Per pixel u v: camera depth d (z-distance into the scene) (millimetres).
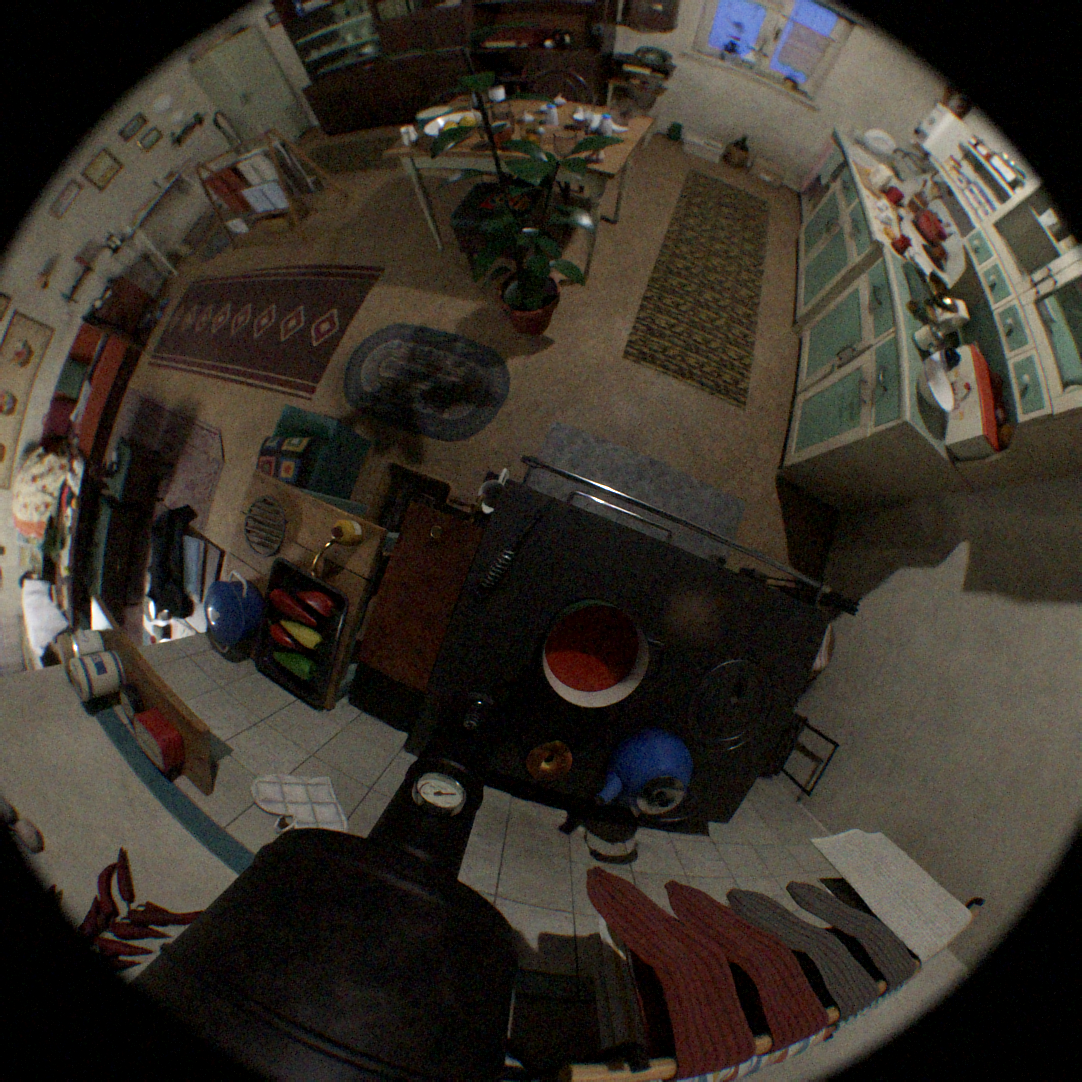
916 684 750
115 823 136
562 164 602
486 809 671
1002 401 493
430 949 128
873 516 1258
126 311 1329
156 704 327
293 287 1624
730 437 1550
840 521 1490
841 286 1074
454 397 1572
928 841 370
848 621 1236
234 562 778
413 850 272
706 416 1555
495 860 520
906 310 695
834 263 1092
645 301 1577
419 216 1630
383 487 1449
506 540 728
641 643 647
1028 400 289
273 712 641
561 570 724
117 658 326
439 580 726
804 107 787
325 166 1689
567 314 1584
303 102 1302
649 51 818
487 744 579
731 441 1549
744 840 728
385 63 915
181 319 1654
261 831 337
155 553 790
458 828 348
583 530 726
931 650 737
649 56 845
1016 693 325
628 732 709
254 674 724
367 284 1609
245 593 692
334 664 764
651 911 198
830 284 1127
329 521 776
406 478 1562
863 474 1098
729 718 706
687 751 646
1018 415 337
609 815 776
